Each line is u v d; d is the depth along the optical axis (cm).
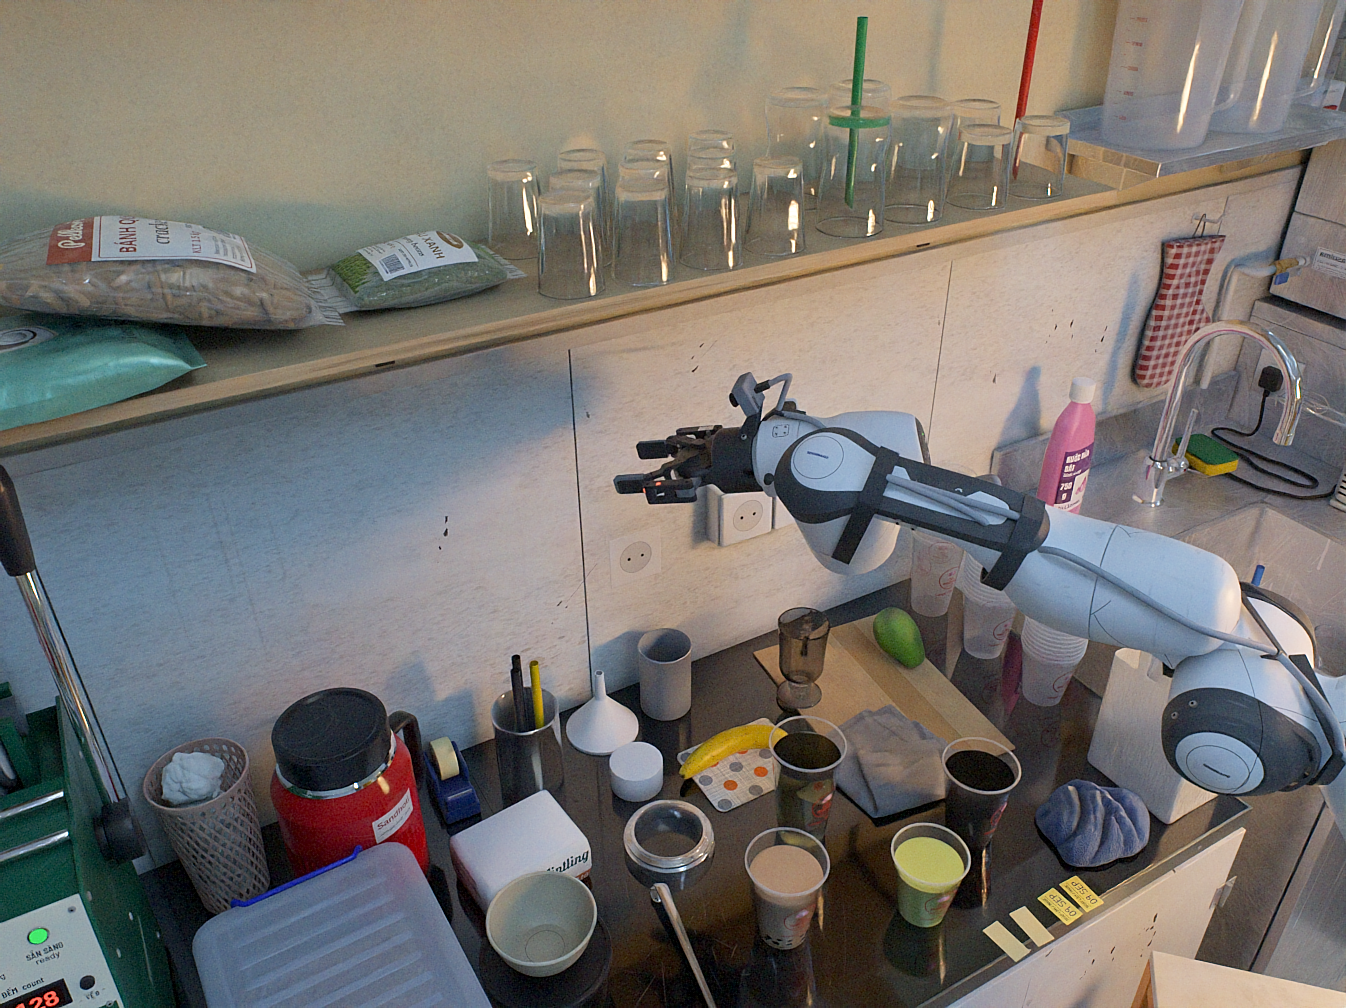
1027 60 129.7
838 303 148.4
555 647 151.7
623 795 143.3
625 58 118.0
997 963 122.9
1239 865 159.0
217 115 100.6
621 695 161.1
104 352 83.0
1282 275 182.0
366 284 99.1
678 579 157.7
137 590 116.9
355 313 101.3
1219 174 178.9
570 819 132.7
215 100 99.9
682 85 122.8
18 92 92.2
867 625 173.9
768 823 140.1
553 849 128.1
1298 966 169.3
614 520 146.3
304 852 119.1
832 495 100.9
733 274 110.3
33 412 81.2
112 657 119.1
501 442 131.5
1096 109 156.0
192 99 99.0
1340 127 157.3
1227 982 132.6
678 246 116.7
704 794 144.4
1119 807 136.7
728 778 146.5
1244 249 190.3
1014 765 148.4
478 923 127.7
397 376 120.5
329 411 118.5
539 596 145.9
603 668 158.5
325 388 117.0
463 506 133.0
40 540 109.3
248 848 134.3
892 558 180.8
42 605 90.0
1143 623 93.3
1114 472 193.4
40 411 81.4
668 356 138.1
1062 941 129.0
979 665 166.1
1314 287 190.2
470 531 135.3
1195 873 141.0
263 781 137.2
